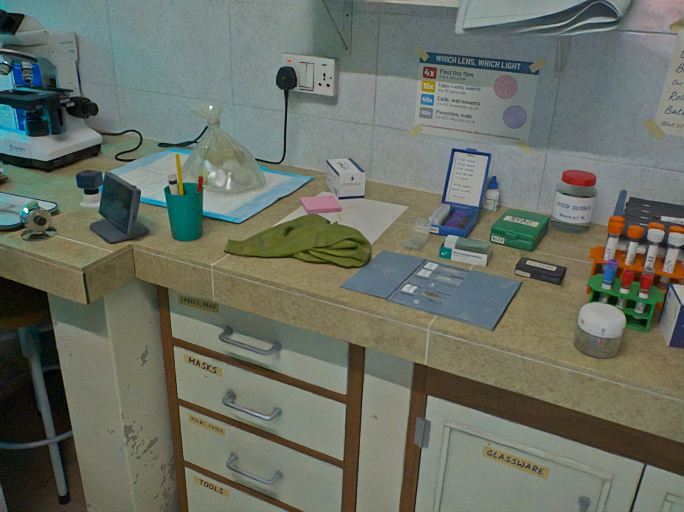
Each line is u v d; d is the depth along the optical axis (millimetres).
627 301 987
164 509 1492
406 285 1058
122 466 1344
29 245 1154
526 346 908
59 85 1568
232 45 1602
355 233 1198
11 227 1203
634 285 981
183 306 1254
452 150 1360
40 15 1853
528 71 1309
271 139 1653
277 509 1357
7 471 1825
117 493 1393
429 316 975
